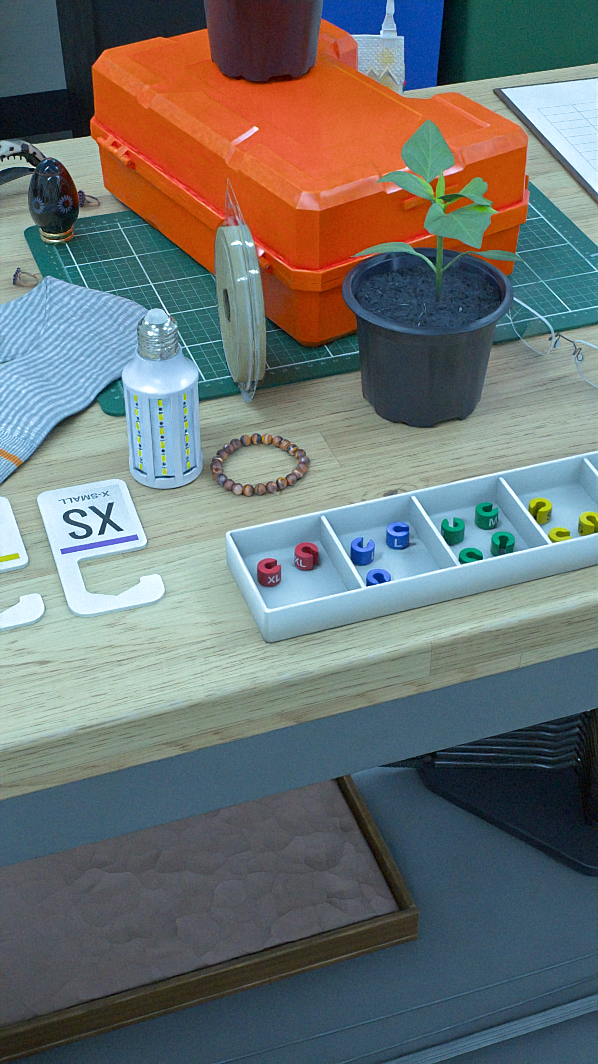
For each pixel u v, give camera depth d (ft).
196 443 3.379
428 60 10.808
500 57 10.990
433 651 3.046
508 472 3.319
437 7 10.579
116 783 3.229
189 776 3.293
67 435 3.563
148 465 3.366
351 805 5.499
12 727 2.841
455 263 3.649
